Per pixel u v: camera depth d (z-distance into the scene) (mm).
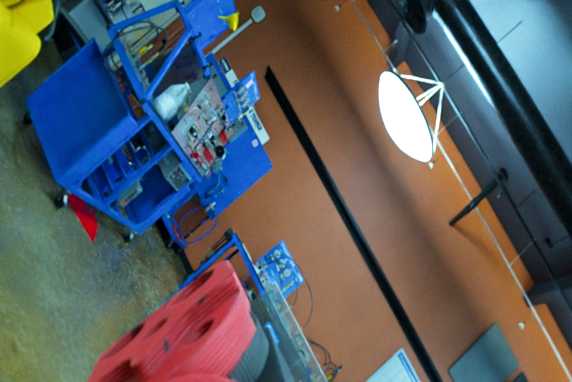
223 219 7561
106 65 3483
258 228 7515
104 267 3944
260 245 7469
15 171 3085
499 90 4518
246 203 7589
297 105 7826
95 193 4134
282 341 3779
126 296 4133
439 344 7106
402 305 7228
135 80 3451
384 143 7662
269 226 7514
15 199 2894
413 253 7352
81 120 3616
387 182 7555
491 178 6990
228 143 7294
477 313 7156
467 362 6993
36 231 2985
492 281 7226
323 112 7789
